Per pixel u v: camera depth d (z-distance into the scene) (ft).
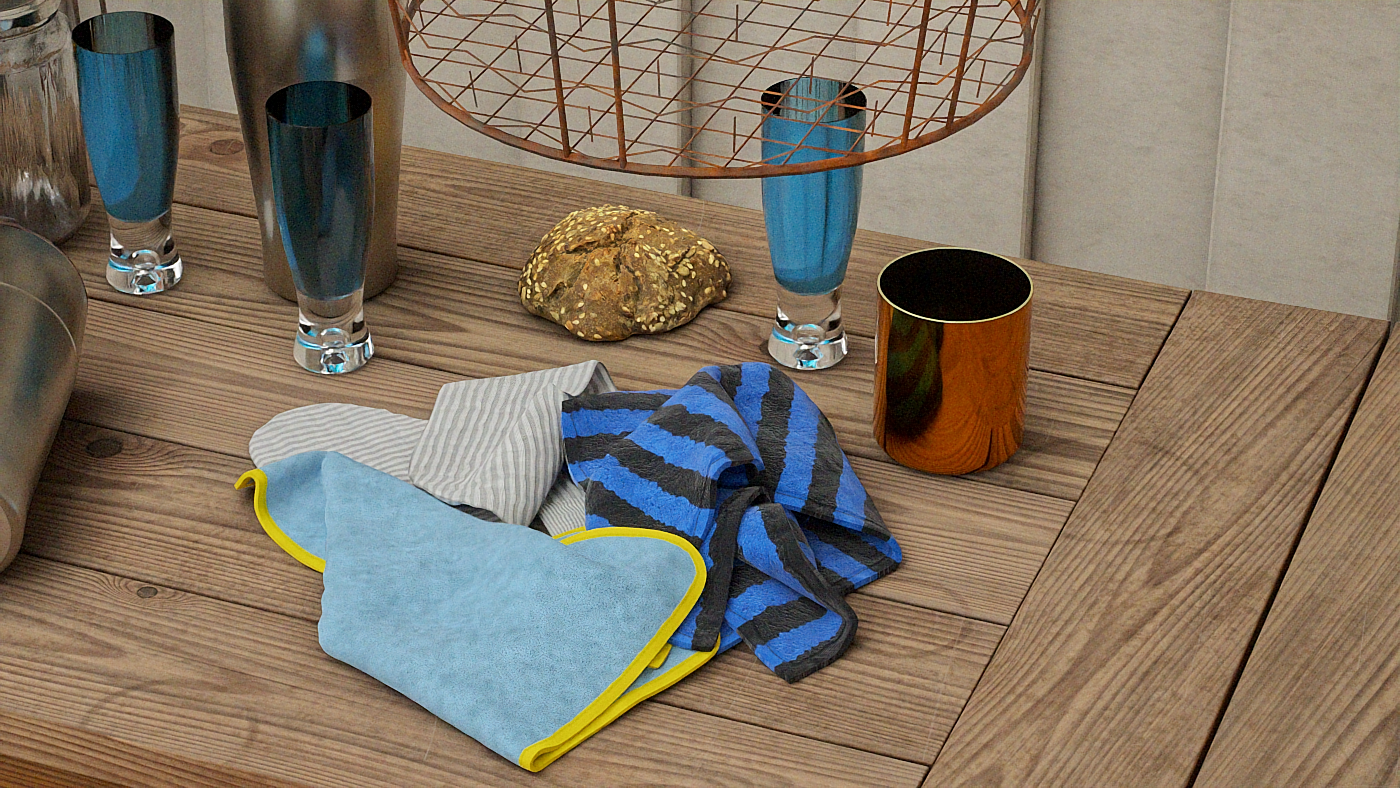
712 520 5.393
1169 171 6.980
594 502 5.448
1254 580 5.490
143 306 6.263
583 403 5.696
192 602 5.431
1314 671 5.273
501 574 5.328
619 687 5.176
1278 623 5.385
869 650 5.320
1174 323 6.226
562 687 5.156
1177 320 6.248
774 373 5.760
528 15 7.290
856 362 6.088
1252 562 5.535
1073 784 5.026
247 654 5.308
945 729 5.143
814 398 5.980
